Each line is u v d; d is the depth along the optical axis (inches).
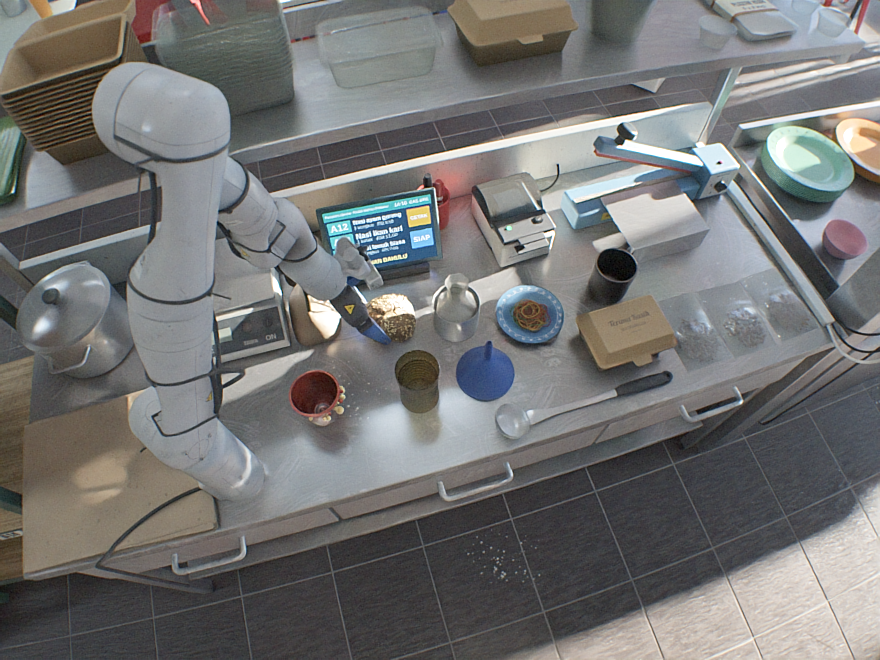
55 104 25.05
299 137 28.57
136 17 101.89
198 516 36.16
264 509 36.84
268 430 39.76
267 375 42.04
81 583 64.77
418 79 30.68
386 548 66.62
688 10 34.33
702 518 66.69
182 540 35.87
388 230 44.07
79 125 26.15
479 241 47.95
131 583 64.83
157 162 17.01
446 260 47.01
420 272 46.13
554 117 105.76
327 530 59.48
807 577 62.02
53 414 40.83
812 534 64.63
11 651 60.21
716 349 41.43
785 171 50.91
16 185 27.81
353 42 32.92
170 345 22.41
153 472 37.79
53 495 36.99
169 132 16.65
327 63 31.86
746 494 67.87
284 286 46.23
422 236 44.83
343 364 42.31
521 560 65.30
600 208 46.53
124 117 16.72
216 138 18.22
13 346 83.30
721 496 67.96
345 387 41.33
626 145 42.27
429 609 62.84
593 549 65.55
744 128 53.85
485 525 67.63
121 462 38.21
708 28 33.18
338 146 103.34
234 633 61.85
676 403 42.96
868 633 57.85
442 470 37.97
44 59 26.48
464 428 39.38
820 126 56.85
